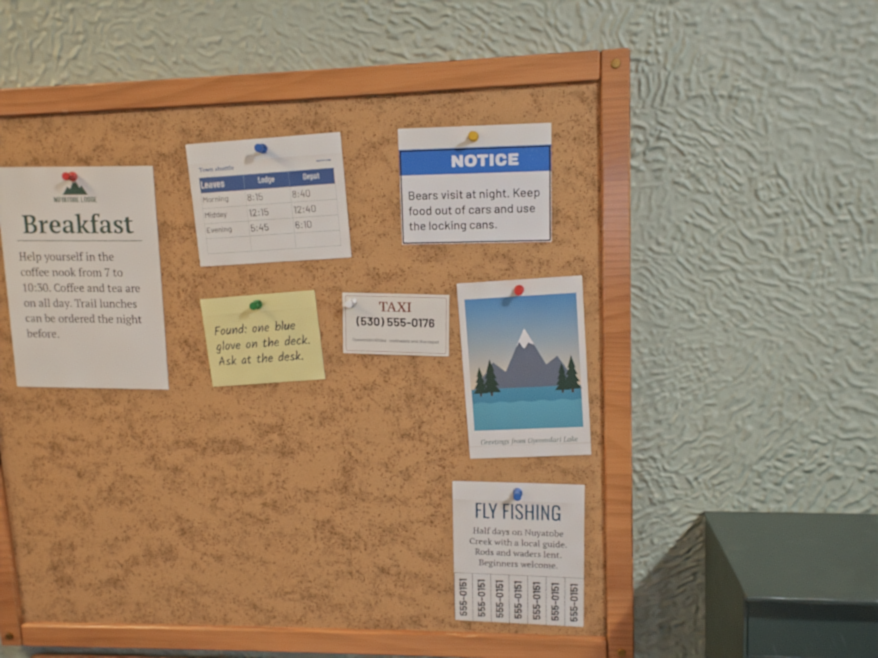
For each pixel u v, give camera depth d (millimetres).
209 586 708
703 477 646
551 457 647
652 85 601
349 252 640
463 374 645
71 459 704
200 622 715
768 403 630
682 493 651
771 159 599
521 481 654
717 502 648
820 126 592
